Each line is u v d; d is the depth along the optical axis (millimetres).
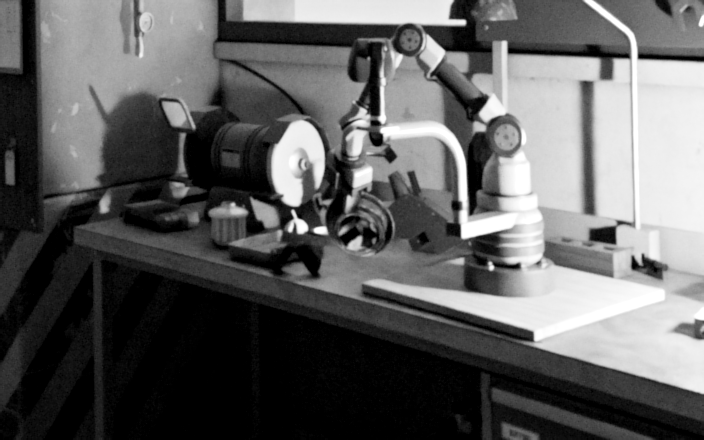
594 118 2788
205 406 3722
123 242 2966
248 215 3058
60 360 3346
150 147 3569
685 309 2305
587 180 2806
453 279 2450
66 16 3357
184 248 2850
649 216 2696
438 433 2603
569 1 2736
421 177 3172
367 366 3334
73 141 3374
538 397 2101
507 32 2862
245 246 2788
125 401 3505
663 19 2572
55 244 3333
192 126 3170
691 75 2579
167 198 3615
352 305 2391
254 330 3521
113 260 3066
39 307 3297
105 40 3452
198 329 3702
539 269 2327
